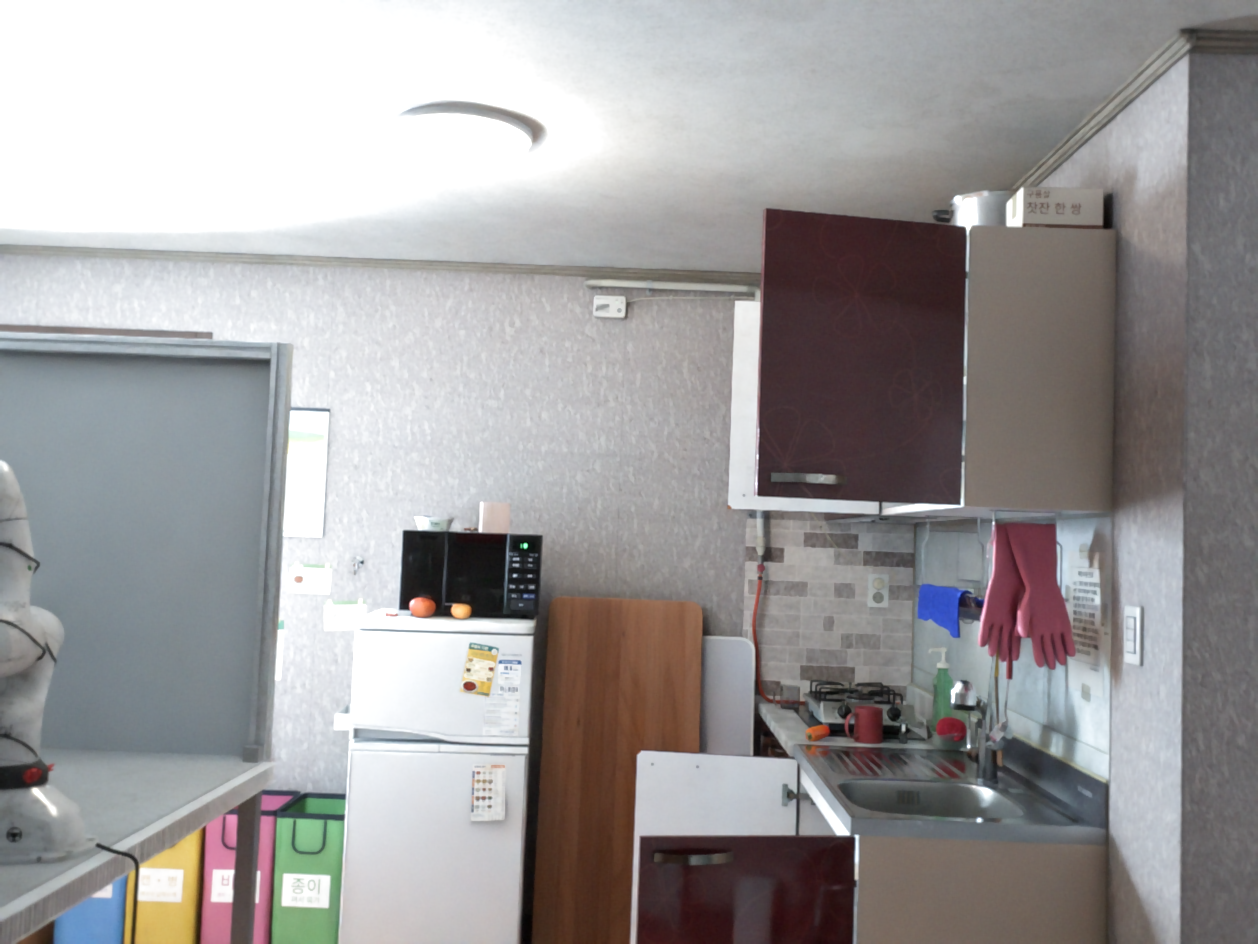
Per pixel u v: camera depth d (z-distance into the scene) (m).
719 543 4.317
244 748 2.762
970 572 3.589
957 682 2.828
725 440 4.340
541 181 3.333
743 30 2.307
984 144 2.898
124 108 2.879
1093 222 2.591
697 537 4.318
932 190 3.281
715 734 4.208
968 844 2.498
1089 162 2.745
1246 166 2.247
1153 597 2.319
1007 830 2.499
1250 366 2.224
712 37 2.344
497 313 4.370
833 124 2.799
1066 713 2.758
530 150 3.070
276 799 4.221
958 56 2.392
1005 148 2.922
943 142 2.895
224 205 3.713
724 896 2.448
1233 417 2.219
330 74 2.611
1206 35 2.232
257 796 2.790
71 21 2.391
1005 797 2.795
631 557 4.315
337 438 4.343
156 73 2.647
